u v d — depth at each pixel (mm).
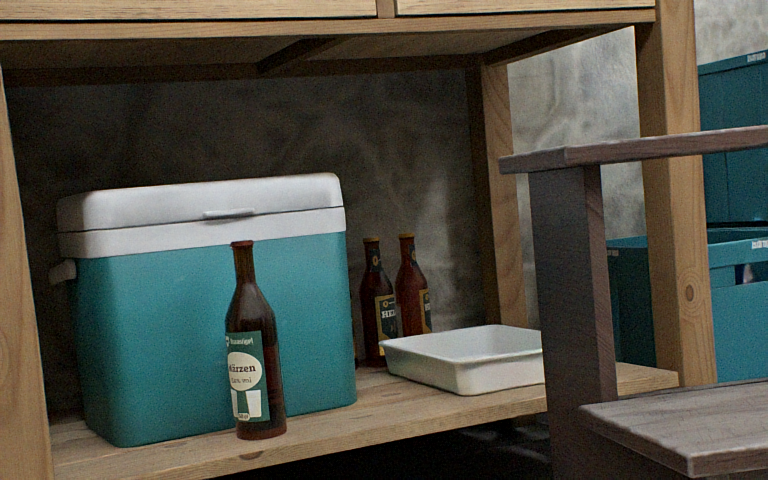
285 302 1454
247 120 1865
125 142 1793
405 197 2007
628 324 1919
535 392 1480
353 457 1914
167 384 1390
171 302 1385
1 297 1159
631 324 1910
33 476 1181
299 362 1469
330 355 1489
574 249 1040
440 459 1845
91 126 1762
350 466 1852
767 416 907
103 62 1600
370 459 1887
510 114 1978
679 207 1519
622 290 1922
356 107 1959
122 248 1352
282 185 1444
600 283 1010
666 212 1525
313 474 1824
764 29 2322
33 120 1726
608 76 2170
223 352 1420
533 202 1135
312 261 1468
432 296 2030
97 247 1348
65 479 1249
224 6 1247
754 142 1008
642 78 1538
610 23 1469
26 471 1178
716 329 1777
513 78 2080
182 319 1393
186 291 1393
